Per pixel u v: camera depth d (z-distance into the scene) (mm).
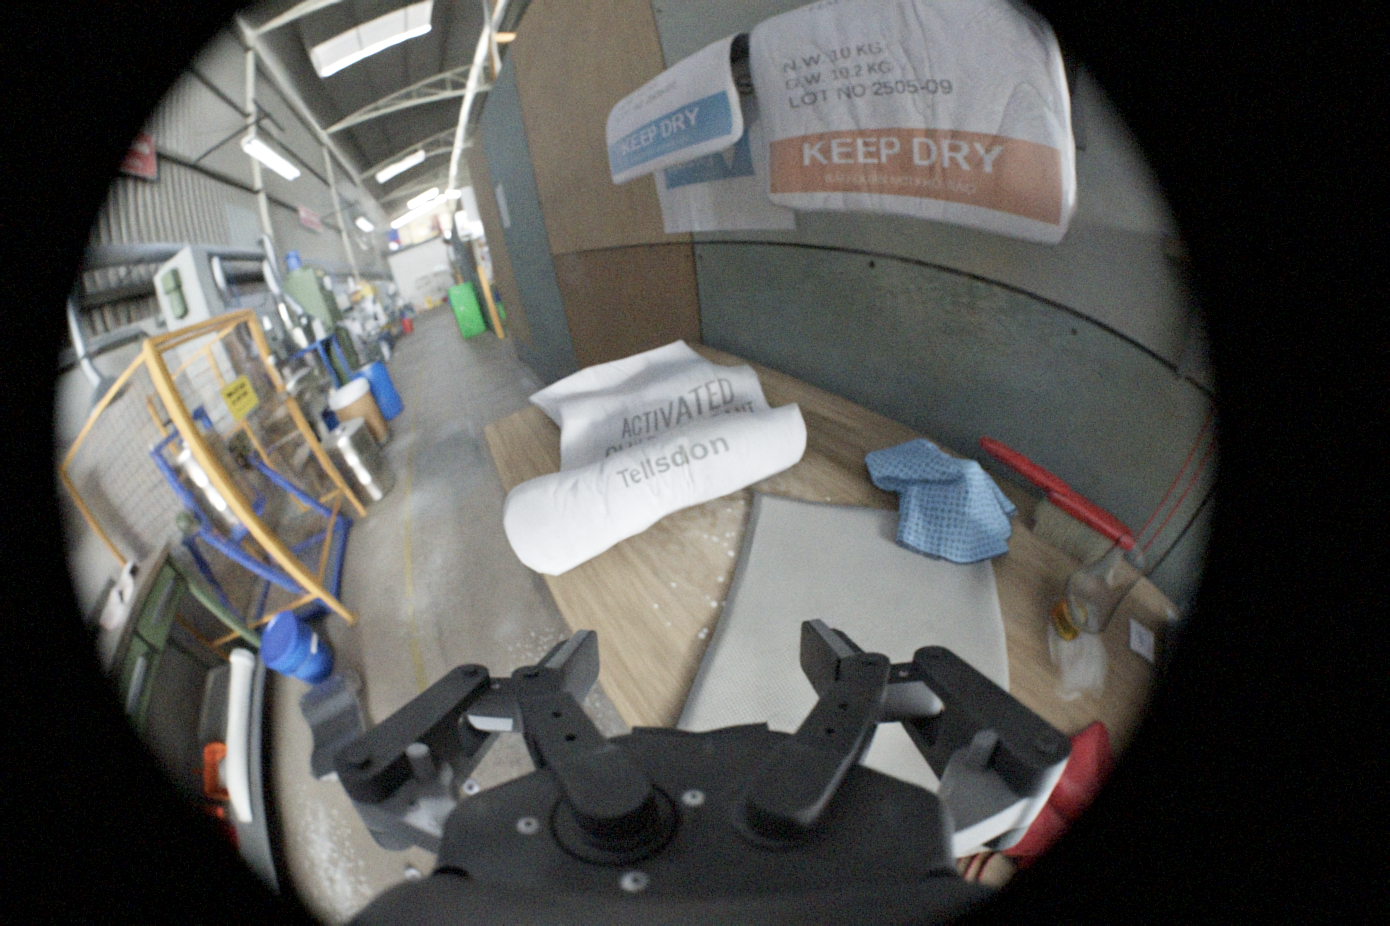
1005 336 239
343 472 1597
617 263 968
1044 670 103
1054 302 163
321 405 2032
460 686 67
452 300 4681
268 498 1527
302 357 2332
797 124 205
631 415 485
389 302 9120
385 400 2775
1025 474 222
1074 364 161
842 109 163
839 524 315
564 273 1370
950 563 232
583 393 588
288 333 2208
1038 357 206
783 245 485
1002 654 140
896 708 54
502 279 2652
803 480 383
